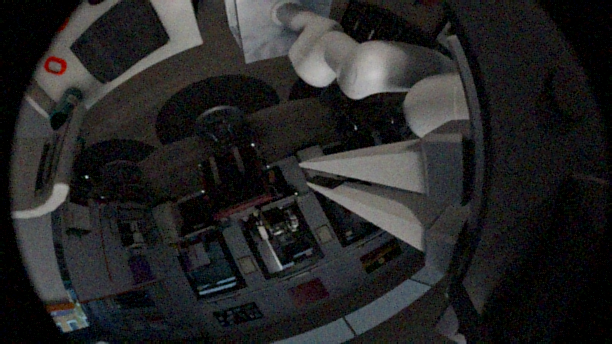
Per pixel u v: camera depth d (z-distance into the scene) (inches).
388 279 100.07
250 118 70.97
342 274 108.94
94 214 47.70
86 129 24.50
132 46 6.53
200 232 95.17
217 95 50.07
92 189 44.60
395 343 40.52
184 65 33.14
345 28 36.93
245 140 85.50
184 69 34.34
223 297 93.58
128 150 46.00
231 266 101.30
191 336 70.41
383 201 2.80
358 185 3.73
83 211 35.53
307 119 91.62
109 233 55.02
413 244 2.20
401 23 24.94
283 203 109.64
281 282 102.36
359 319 68.49
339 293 104.07
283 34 20.08
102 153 36.82
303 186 126.17
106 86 8.28
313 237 114.43
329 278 107.21
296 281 104.32
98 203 53.12
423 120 5.46
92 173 38.74
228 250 104.61
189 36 10.21
